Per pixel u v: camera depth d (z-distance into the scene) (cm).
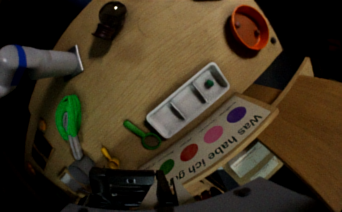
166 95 44.9
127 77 42.4
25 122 112.0
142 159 50.9
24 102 104.4
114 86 42.7
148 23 38.3
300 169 13.6
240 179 39.3
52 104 41.9
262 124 24.9
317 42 86.2
